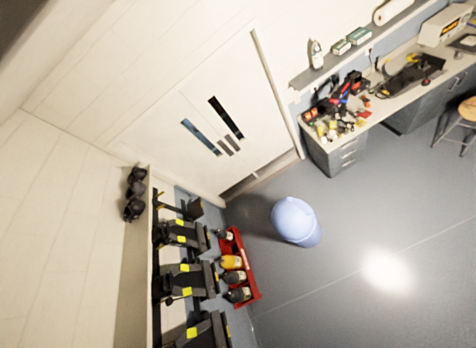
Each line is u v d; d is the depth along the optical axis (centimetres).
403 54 197.3
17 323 74.1
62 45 66.3
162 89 145.6
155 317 124.1
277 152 286.0
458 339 146.3
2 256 80.5
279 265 241.8
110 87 132.0
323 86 200.4
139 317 97.3
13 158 103.9
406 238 191.8
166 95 149.1
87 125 145.9
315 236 198.0
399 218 202.4
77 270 102.1
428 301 164.1
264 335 214.0
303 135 253.5
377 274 190.1
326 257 219.9
